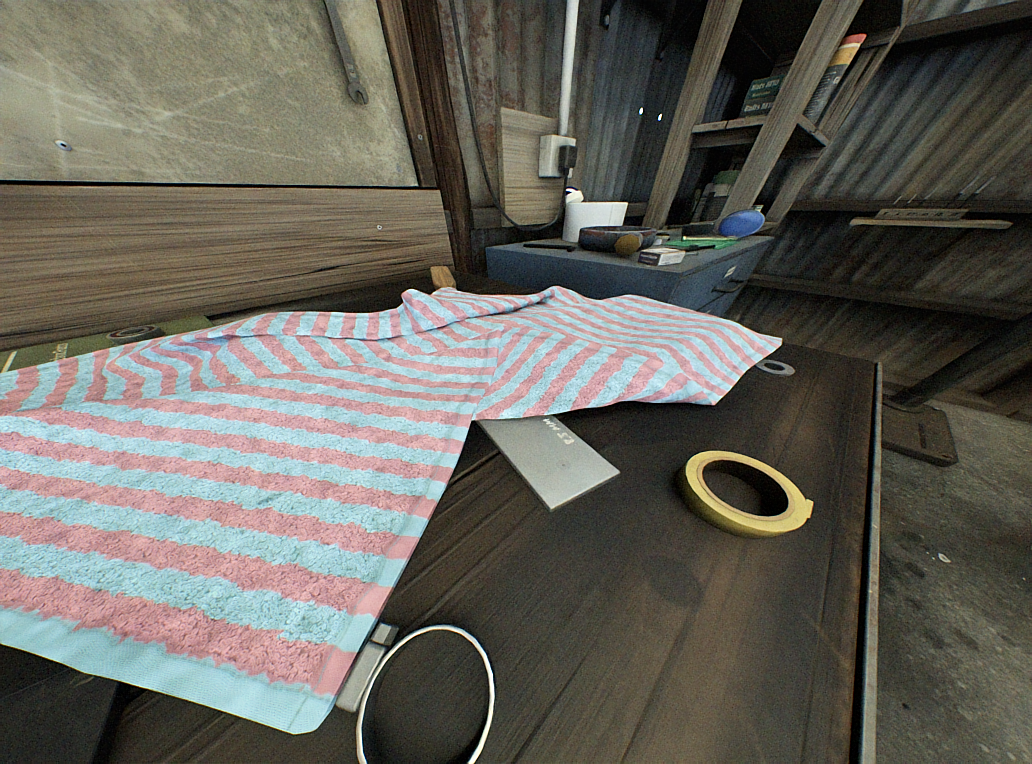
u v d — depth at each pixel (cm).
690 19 83.4
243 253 39.9
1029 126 98.8
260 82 33.2
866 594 11.9
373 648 10.0
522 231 93.9
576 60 73.3
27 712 9.0
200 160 33.4
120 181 30.7
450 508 15.3
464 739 8.8
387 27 36.8
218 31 29.7
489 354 24.8
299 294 47.1
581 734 8.8
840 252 144.9
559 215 70.8
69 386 25.1
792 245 154.2
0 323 30.4
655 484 16.5
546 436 19.0
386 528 14.0
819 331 167.4
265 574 12.3
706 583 12.3
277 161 37.5
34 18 23.9
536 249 65.0
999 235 114.1
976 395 139.0
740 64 112.2
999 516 91.3
